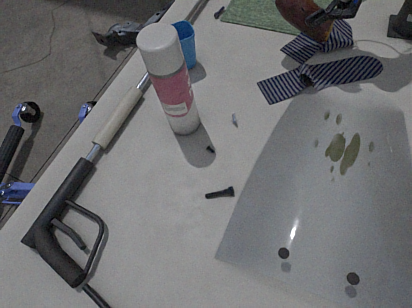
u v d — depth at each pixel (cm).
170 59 43.6
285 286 46.2
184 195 55.8
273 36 73.1
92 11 211.6
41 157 154.8
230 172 56.9
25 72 188.9
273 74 67.2
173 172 58.4
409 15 63.5
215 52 72.9
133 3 209.9
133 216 55.0
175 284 48.4
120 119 63.5
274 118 61.5
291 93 63.6
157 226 53.5
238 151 58.8
